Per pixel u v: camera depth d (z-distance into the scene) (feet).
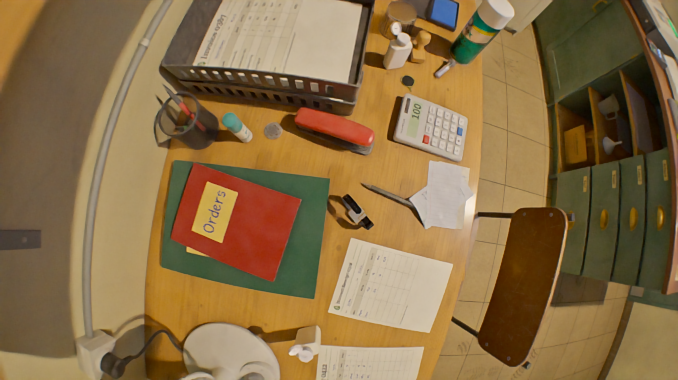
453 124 1.540
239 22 1.406
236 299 1.466
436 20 1.617
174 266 1.403
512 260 1.812
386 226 1.520
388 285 1.484
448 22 1.625
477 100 1.609
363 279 1.486
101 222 1.031
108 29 0.758
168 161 1.545
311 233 1.434
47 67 0.514
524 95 4.238
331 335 1.451
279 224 1.398
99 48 0.755
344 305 1.470
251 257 1.378
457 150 1.518
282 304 1.468
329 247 1.505
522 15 3.635
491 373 3.688
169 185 1.529
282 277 1.408
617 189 2.273
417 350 1.440
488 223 3.980
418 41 1.461
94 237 0.982
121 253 1.214
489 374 3.687
